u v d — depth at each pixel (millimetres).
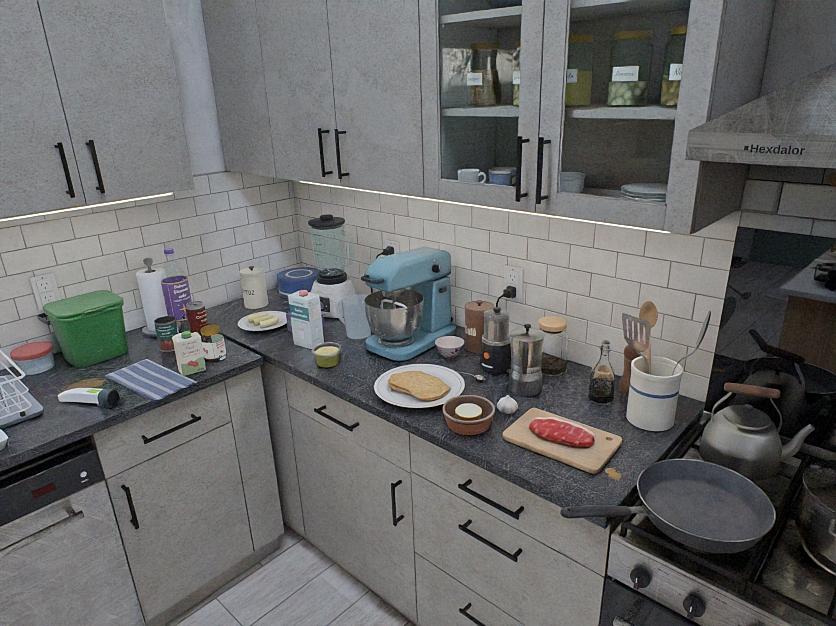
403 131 1674
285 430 2151
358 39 1689
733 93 1210
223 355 2004
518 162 1401
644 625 1235
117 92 1750
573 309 1854
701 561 1122
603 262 1736
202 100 2287
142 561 1884
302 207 2679
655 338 1696
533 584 1477
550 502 1355
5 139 1576
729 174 1317
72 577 1711
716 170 1244
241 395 2019
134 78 1776
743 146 981
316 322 2054
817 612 1001
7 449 1540
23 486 1555
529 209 1464
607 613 1296
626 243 1670
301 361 1977
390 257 1945
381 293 2059
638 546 1203
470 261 2087
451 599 1742
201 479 1978
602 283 1759
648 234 1619
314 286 2329
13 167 1603
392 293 1926
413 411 1654
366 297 2000
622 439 1495
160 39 1804
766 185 1391
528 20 1321
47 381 1898
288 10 1856
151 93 1821
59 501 1634
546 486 1332
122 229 2173
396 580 1925
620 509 1170
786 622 1028
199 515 2005
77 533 1692
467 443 1500
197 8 2193
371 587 2178
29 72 1581
